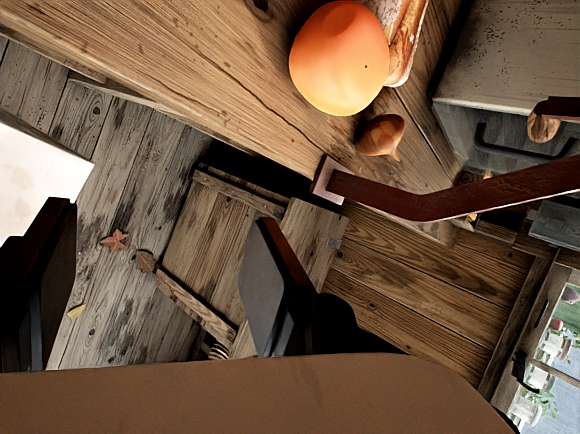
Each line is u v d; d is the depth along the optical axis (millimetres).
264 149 276
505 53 434
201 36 202
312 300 89
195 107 215
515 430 78
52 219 89
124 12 167
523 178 260
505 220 1098
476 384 1065
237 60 227
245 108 246
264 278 106
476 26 460
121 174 1119
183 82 203
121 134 1077
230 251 1122
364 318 1297
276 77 259
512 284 1058
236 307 1066
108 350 1311
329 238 1229
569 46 397
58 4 147
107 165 1076
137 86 194
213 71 216
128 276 1269
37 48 670
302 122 301
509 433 51
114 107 1034
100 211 1108
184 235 1264
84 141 1003
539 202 1005
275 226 117
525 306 982
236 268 1094
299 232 1063
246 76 237
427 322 1173
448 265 1168
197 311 1142
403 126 348
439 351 1138
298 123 297
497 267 1088
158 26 181
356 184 337
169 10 183
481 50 451
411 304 1212
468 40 463
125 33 170
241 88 237
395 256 1273
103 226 1132
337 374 51
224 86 226
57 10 147
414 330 1192
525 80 417
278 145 287
